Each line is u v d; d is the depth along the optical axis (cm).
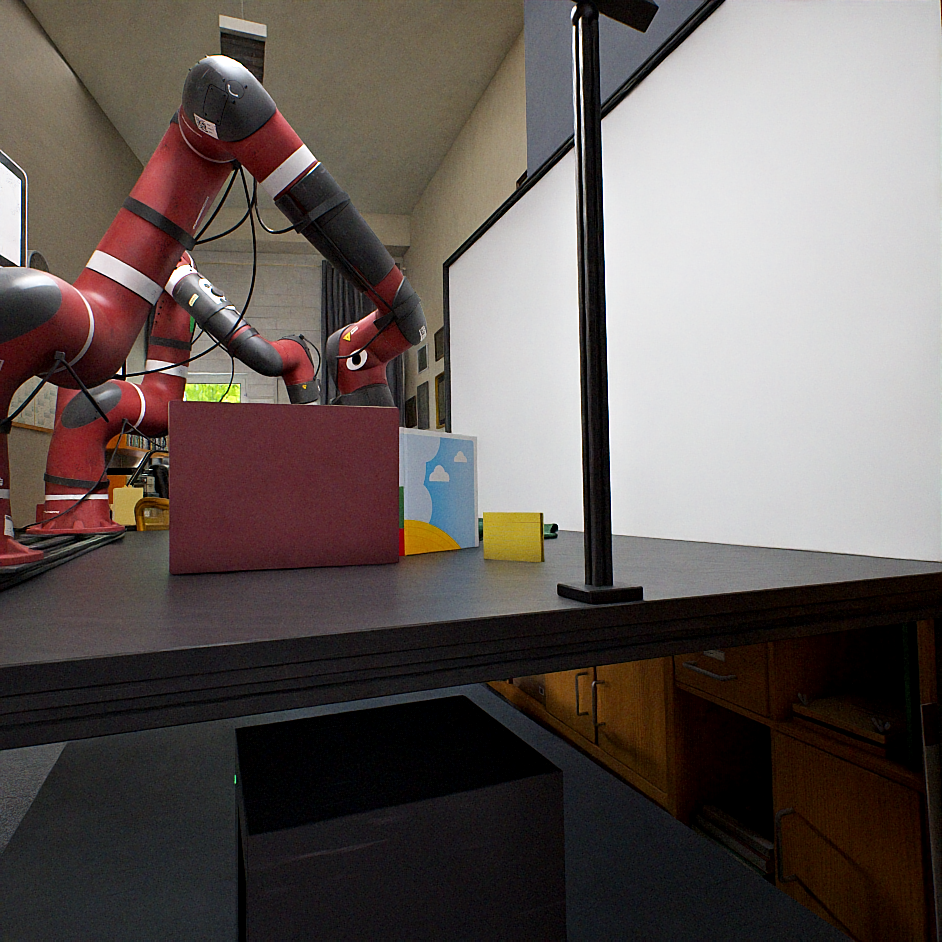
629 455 146.5
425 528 110.9
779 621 67.1
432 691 209.4
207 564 86.2
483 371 224.0
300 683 48.2
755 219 112.6
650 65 136.6
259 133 88.0
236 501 87.4
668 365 134.0
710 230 122.7
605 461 61.0
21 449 363.9
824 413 100.1
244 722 183.6
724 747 162.1
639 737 178.1
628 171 146.5
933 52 84.9
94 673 41.5
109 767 154.2
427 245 603.8
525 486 194.6
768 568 81.2
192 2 375.7
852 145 95.6
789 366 106.1
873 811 108.1
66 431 151.5
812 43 101.9
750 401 113.8
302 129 507.2
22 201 92.1
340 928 67.1
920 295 86.6
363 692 49.2
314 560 91.0
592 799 133.8
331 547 91.8
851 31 95.7
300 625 50.3
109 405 154.6
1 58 349.5
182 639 46.0
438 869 71.4
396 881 69.5
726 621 63.3
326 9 382.9
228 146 89.9
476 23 396.5
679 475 131.0
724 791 161.6
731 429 117.9
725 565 85.2
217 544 86.6
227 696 46.2
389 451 94.7
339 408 92.1
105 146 481.3
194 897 103.2
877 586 70.5
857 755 111.2
